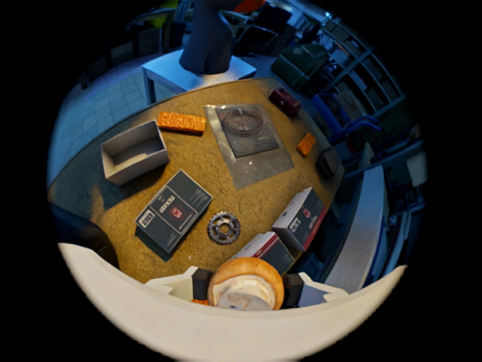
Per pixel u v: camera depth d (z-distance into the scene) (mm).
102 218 184
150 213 207
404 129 1224
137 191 231
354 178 522
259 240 253
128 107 1005
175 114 292
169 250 201
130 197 222
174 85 397
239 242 276
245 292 50
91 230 110
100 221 180
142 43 1000
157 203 217
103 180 204
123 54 952
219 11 235
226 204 291
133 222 212
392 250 226
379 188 306
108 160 194
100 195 194
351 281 167
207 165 301
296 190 372
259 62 2122
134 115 267
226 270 67
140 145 254
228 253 261
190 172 283
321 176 436
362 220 286
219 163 312
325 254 970
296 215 272
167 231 210
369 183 374
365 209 306
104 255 114
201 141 312
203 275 69
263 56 2335
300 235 262
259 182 335
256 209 312
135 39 1142
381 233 317
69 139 641
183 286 58
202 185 284
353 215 367
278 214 329
